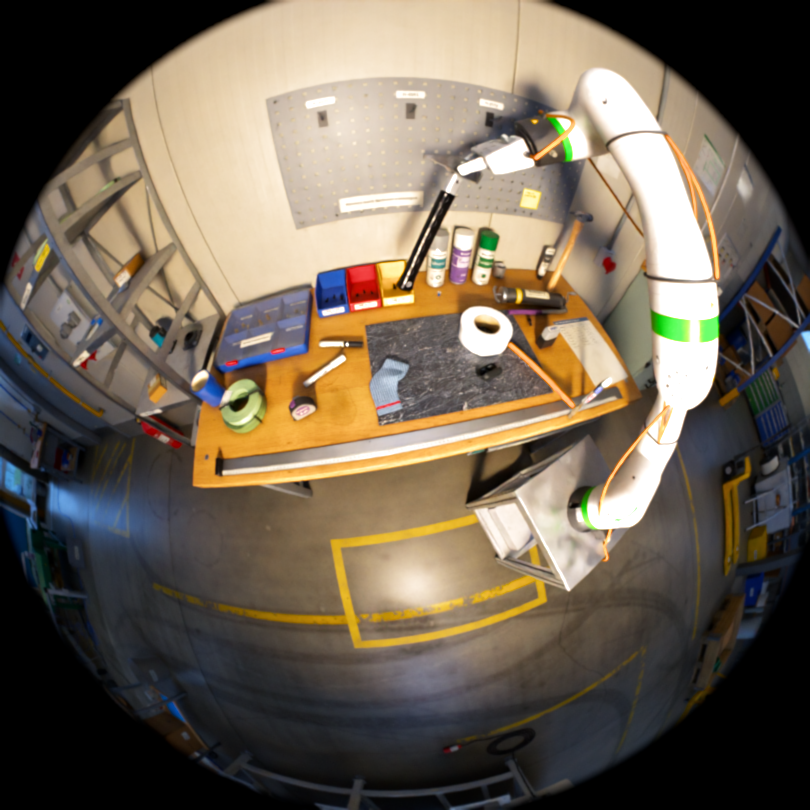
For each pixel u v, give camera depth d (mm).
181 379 540
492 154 221
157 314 651
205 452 543
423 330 728
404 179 535
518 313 767
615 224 671
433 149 452
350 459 549
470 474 1367
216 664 612
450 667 809
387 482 1348
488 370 646
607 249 779
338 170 470
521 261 891
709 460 1247
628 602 845
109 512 980
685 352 184
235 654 713
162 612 706
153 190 252
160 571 891
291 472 533
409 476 1365
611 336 1306
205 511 1190
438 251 701
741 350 1728
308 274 790
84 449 1177
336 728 482
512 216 693
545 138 194
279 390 636
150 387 576
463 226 727
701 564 763
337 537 1195
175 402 594
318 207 561
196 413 986
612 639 718
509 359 682
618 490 437
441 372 658
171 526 1091
